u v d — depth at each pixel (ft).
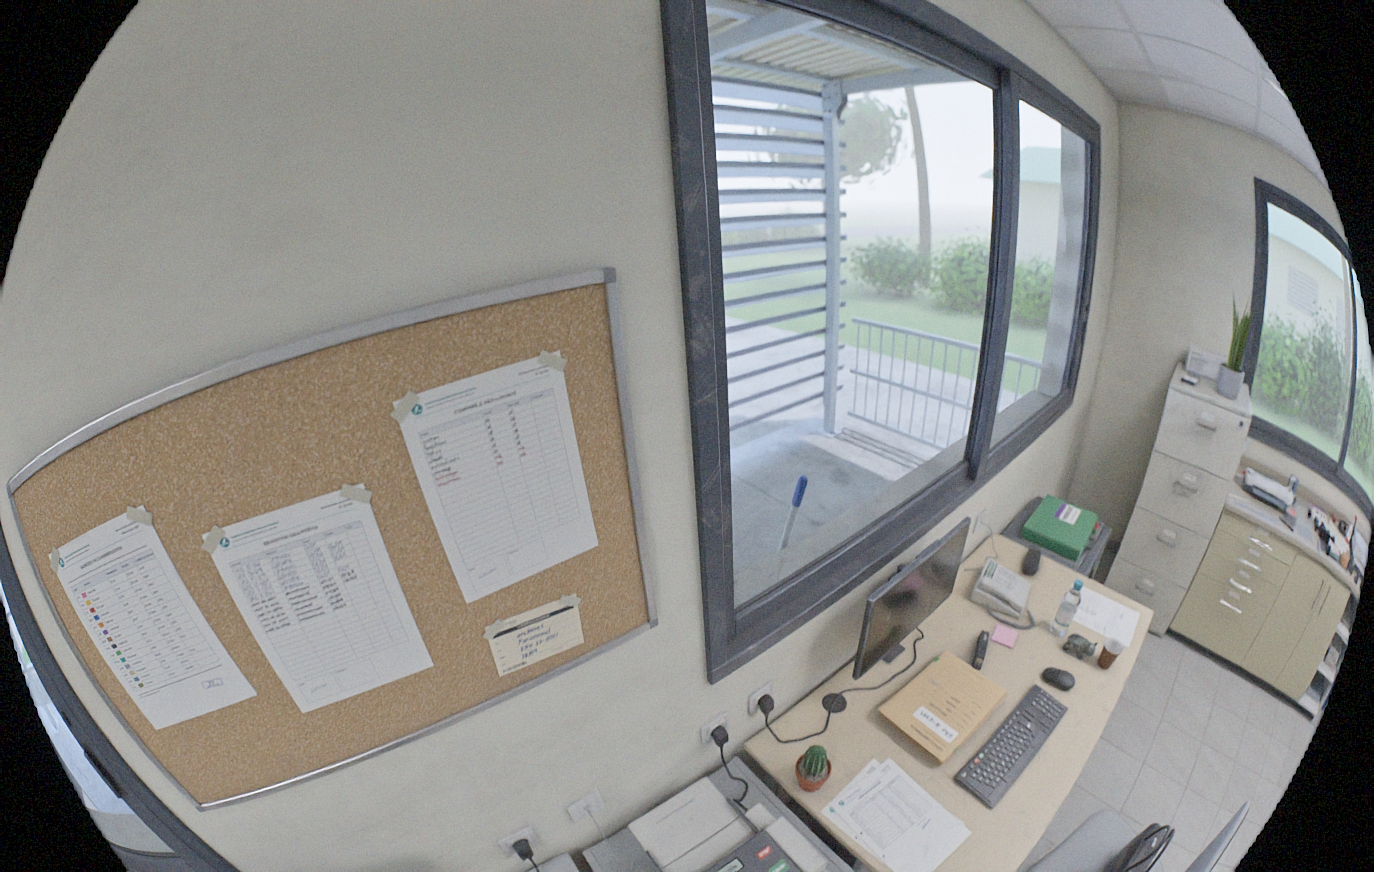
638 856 3.236
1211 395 5.207
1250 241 4.692
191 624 1.417
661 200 2.134
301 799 1.919
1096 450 8.641
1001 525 6.660
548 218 1.886
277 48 1.079
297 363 1.481
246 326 1.369
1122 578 6.973
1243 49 1.251
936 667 4.360
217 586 1.471
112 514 1.135
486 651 2.298
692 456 2.721
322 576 1.732
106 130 0.717
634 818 3.668
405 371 1.721
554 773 2.930
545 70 1.656
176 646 1.380
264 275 1.357
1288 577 4.009
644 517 2.665
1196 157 5.073
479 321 1.825
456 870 2.721
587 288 2.033
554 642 2.520
